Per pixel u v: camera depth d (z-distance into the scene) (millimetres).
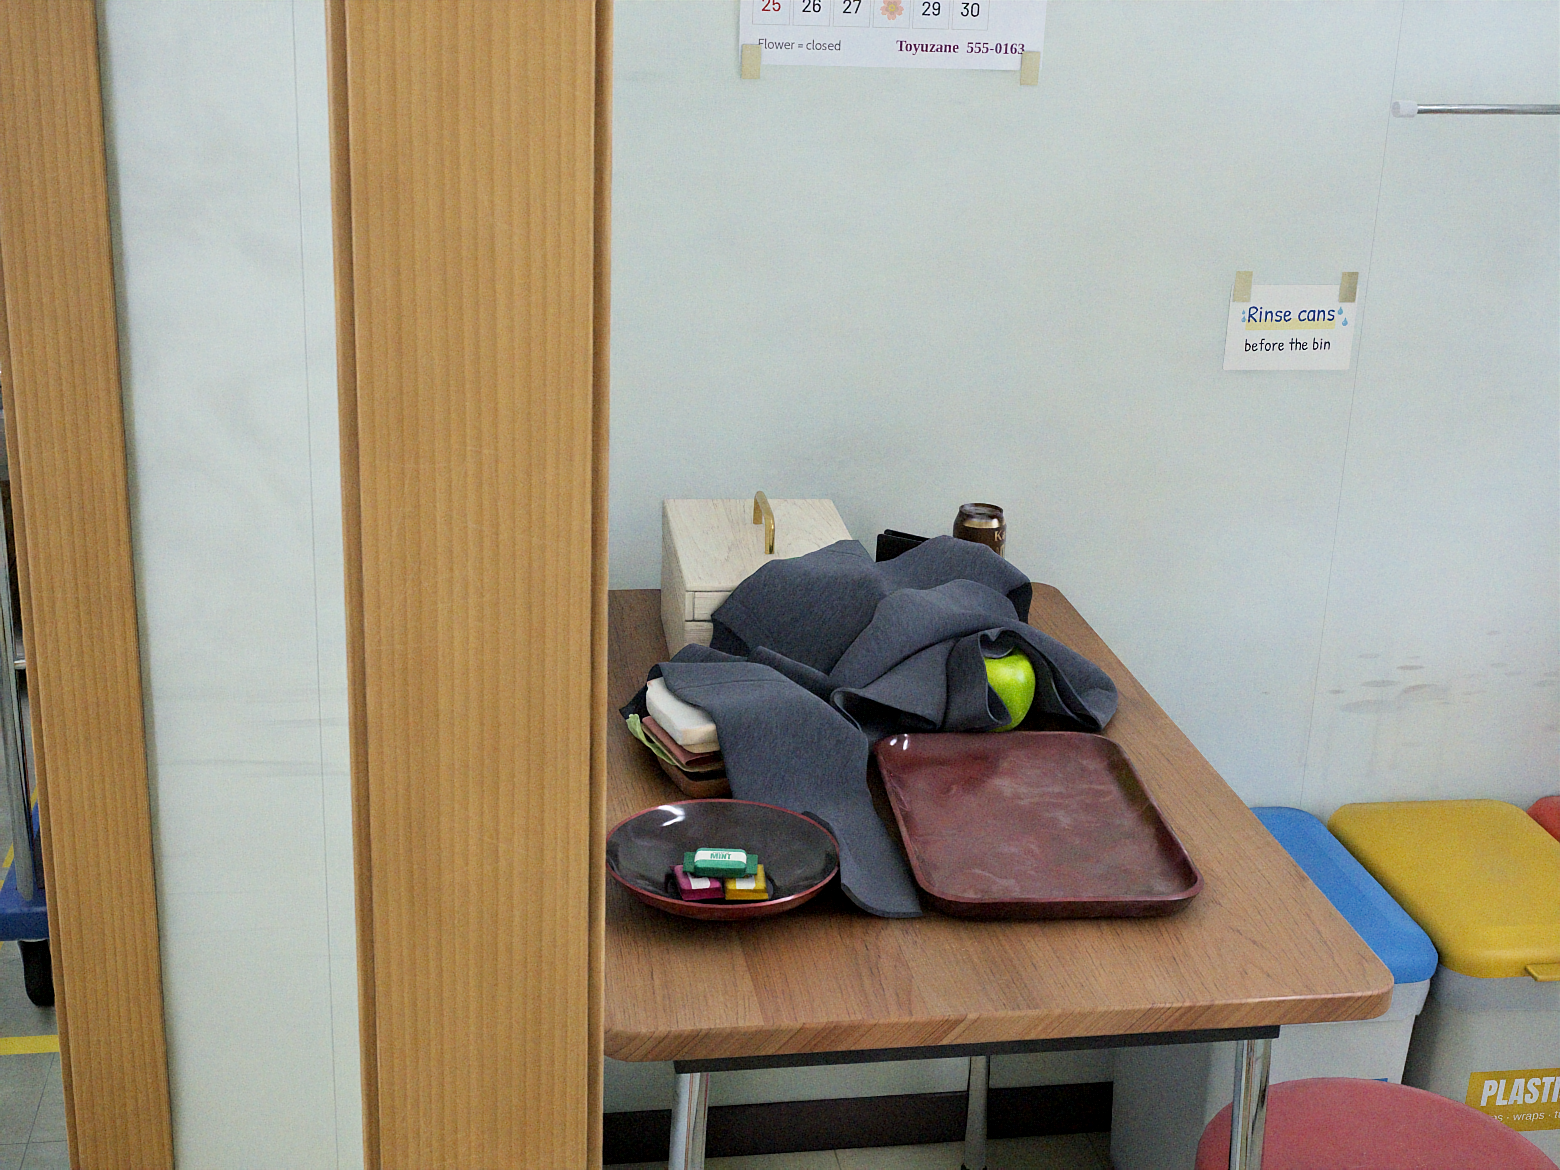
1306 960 1446
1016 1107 2441
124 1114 1358
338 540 1267
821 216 2064
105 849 1296
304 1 1163
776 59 2004
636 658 1941
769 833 1553
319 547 1267
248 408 1232
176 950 1338
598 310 940
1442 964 2071
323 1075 1385
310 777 1314
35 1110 2433
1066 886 1525
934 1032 1359
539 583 969
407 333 921
